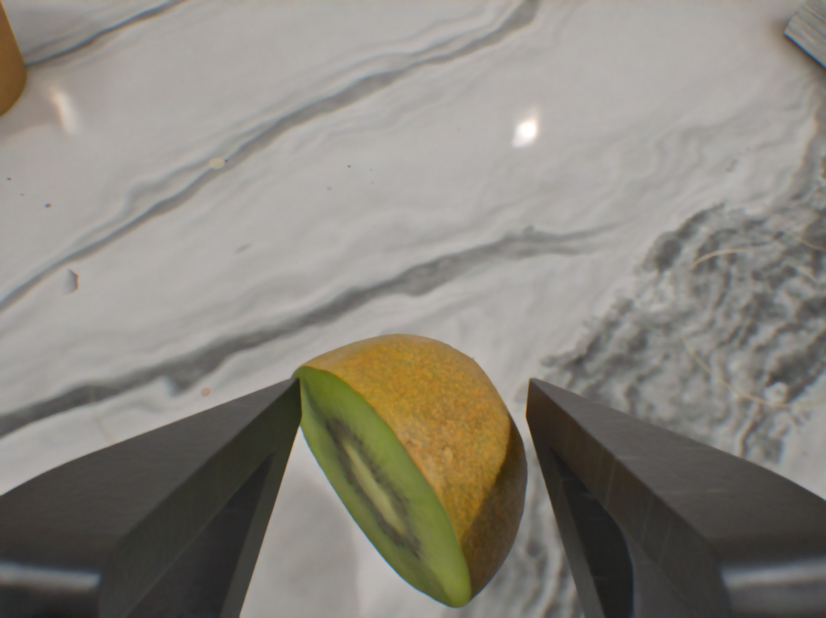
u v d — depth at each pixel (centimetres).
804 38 37.4
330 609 20.6
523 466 13.7
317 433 15.2
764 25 38.9
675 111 34.2
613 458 9.7
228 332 25.7
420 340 14.0
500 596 21.1
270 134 31.7
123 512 7.7
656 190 31.1
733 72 36.3
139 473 8.8
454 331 26.3
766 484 8.5
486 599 21.0
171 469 9.0
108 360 24.8
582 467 11.1
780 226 30.3
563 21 37.9
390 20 37.0
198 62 34.2
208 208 29.0
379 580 21.1
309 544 21.6
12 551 6.9
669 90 35.1
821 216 30.8
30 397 23.8
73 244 27.6
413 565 14.5
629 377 25.6
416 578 14.7
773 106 34.9
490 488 12.6
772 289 28.3
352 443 13.7
